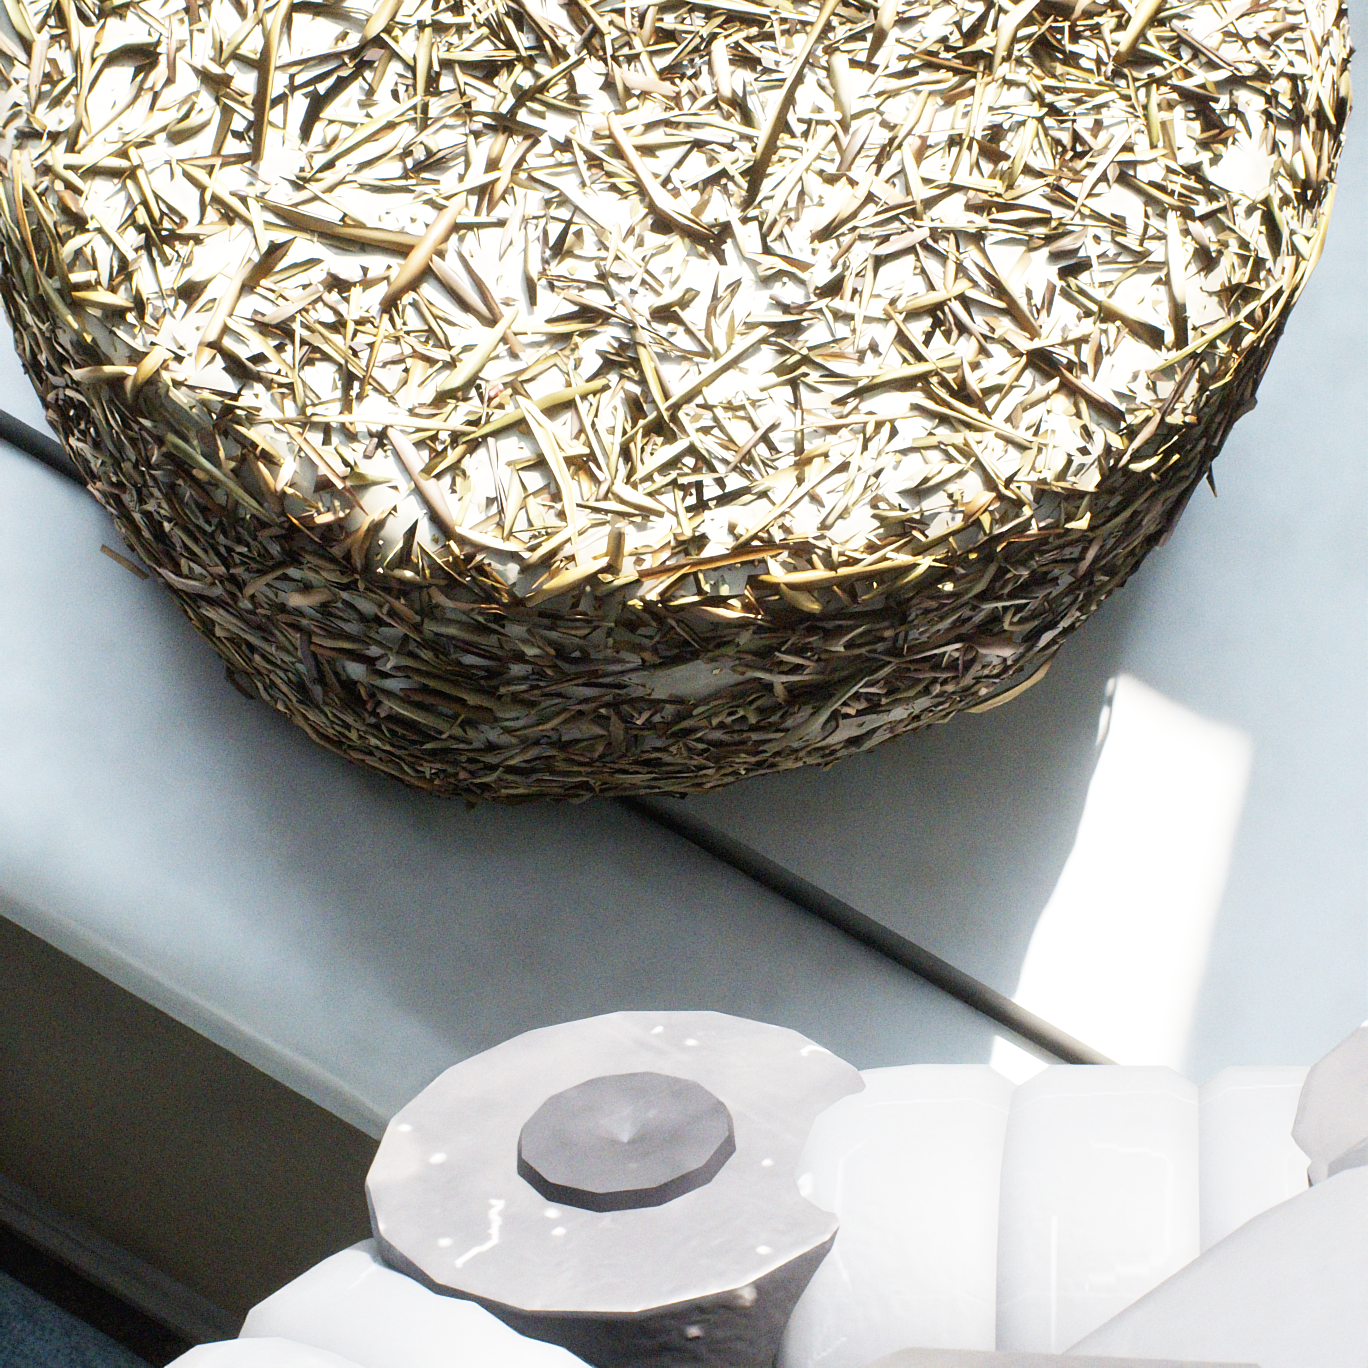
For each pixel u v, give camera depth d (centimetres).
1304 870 24.2
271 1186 66.8
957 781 24.1
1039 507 19.1
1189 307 19.5
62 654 23.6
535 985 23.1
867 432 18.9
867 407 19.0
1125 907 23.9
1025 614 20.5
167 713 23.5
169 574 21.0
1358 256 26.2
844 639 19.2
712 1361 7.0
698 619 18.8
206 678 23.6
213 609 21.0
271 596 19.9
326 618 19.6
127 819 23.2
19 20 19.2
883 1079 7.7
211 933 23.0
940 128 19.7
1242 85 20.0
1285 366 25.7
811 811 23.9
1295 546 25.2
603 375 18.9
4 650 23.5
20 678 23.4
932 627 19.9
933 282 19.3
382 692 20.3
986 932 23.7
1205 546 25.1
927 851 23.9
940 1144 7.3
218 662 23.7
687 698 20.1
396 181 19.2
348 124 19.3
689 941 23.4
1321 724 24.7
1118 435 19.3
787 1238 7.1
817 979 23.5
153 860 23.1
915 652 20.2
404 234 19.0
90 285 18.9
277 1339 7.1
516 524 18.6
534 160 19.4
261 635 20.4
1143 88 19.9
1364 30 27.0
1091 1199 7.1
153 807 23.2
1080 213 19.6
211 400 18.6
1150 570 24.9
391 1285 7.2
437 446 18.7
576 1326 6.9
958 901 23.8
